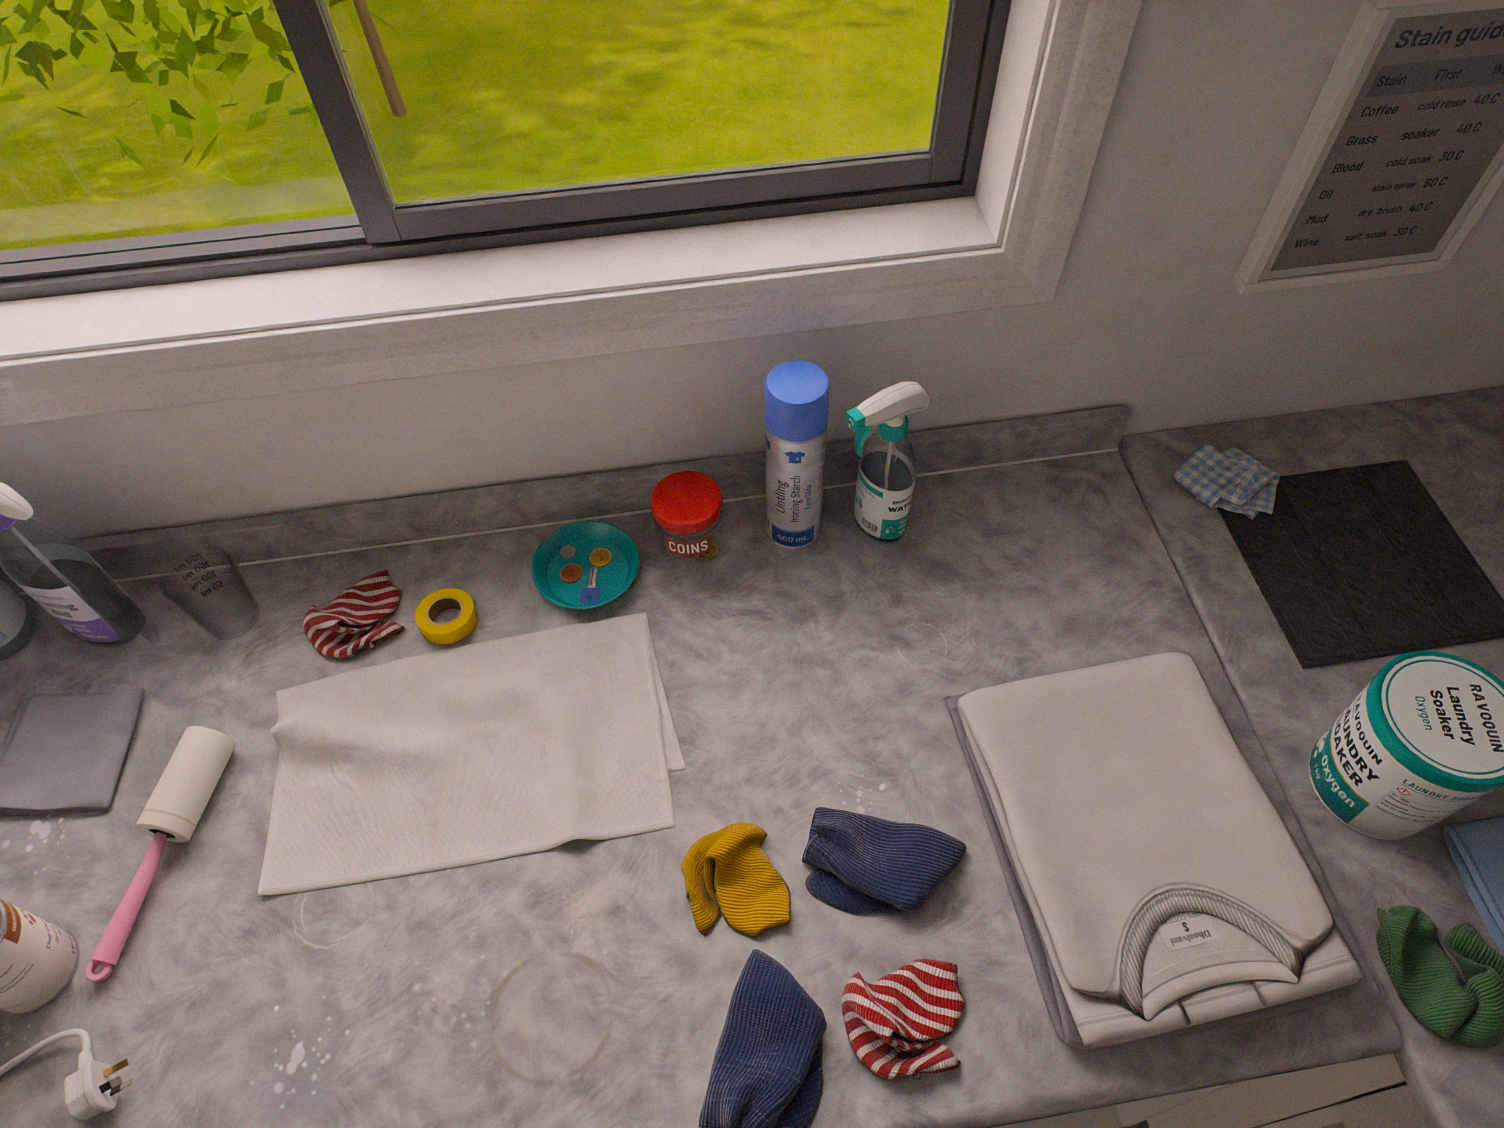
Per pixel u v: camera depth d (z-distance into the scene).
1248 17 0.834
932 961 0.893
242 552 1.145
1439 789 0.855
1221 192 0.977
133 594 1.139
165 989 0.895
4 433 0.981
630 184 0.967
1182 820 0.931
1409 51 0.861
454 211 0.952
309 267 0.972
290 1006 0.886
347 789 0.999
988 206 0.990
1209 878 0.899
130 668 1.084
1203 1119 1.327
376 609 1.113
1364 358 1.214
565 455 1.131
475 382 1.023
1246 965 0.859
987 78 0.923
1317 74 0.888
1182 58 0.854
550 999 0.887
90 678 1.077
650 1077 0.850
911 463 1.106
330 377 0.965
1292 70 0.880
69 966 0.897
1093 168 0.931
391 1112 0.838
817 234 0.992
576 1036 0.869
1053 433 1.201
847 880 0.922
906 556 1.156
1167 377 1.185
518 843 0.966
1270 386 1.229
